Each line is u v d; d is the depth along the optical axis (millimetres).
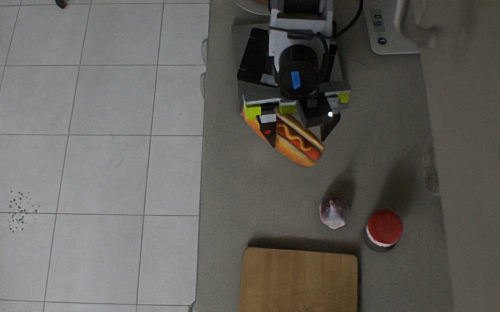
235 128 1173
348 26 819
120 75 2294
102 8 2439
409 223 1090
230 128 1173
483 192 444
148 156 2145
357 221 1091
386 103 1202
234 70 1232
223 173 1131
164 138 2176
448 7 526
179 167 2126
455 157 510
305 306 1006
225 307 1020
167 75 2295
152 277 1951
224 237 1076
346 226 1087
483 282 440
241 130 1171
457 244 501
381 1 1295
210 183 1122
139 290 1931
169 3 2453
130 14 2425
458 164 502
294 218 1093
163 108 2231
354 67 1239
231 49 1255
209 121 1179
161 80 2285
